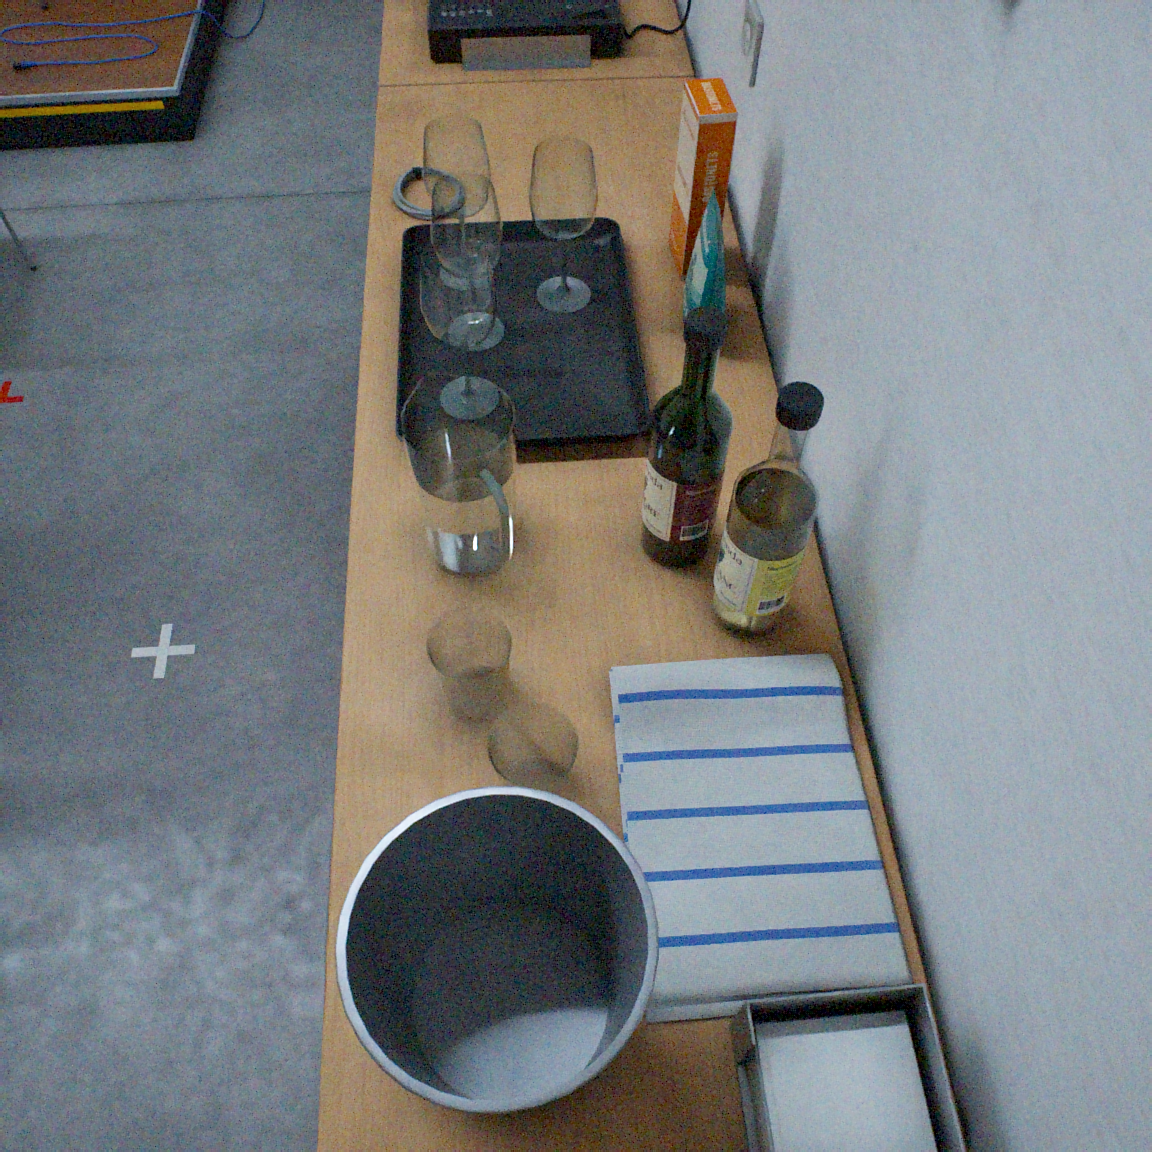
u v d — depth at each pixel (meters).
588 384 1.205
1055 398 0.616
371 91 3.071
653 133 1.502
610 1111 0.779
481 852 0.786
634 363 1.202
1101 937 0.596
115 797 1.805
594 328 1.259
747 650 1.011
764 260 1.299
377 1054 0.625
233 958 1.655
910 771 0.895
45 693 1.918
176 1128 1.513
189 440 2.277
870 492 0.958
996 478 0.700
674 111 1.535
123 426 2.298
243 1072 1.559
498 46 1.583
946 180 0.748
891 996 0.770
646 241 1.361
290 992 1.627
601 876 0.750
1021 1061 0.706
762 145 1.271
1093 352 0.571
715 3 1.484
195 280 2.578
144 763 1.843
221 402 2.343
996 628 0.714
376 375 1.214
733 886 0.872
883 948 0.845
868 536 0.971
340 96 3.054
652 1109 0.780
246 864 1.743
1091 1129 0.615
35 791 1.808
